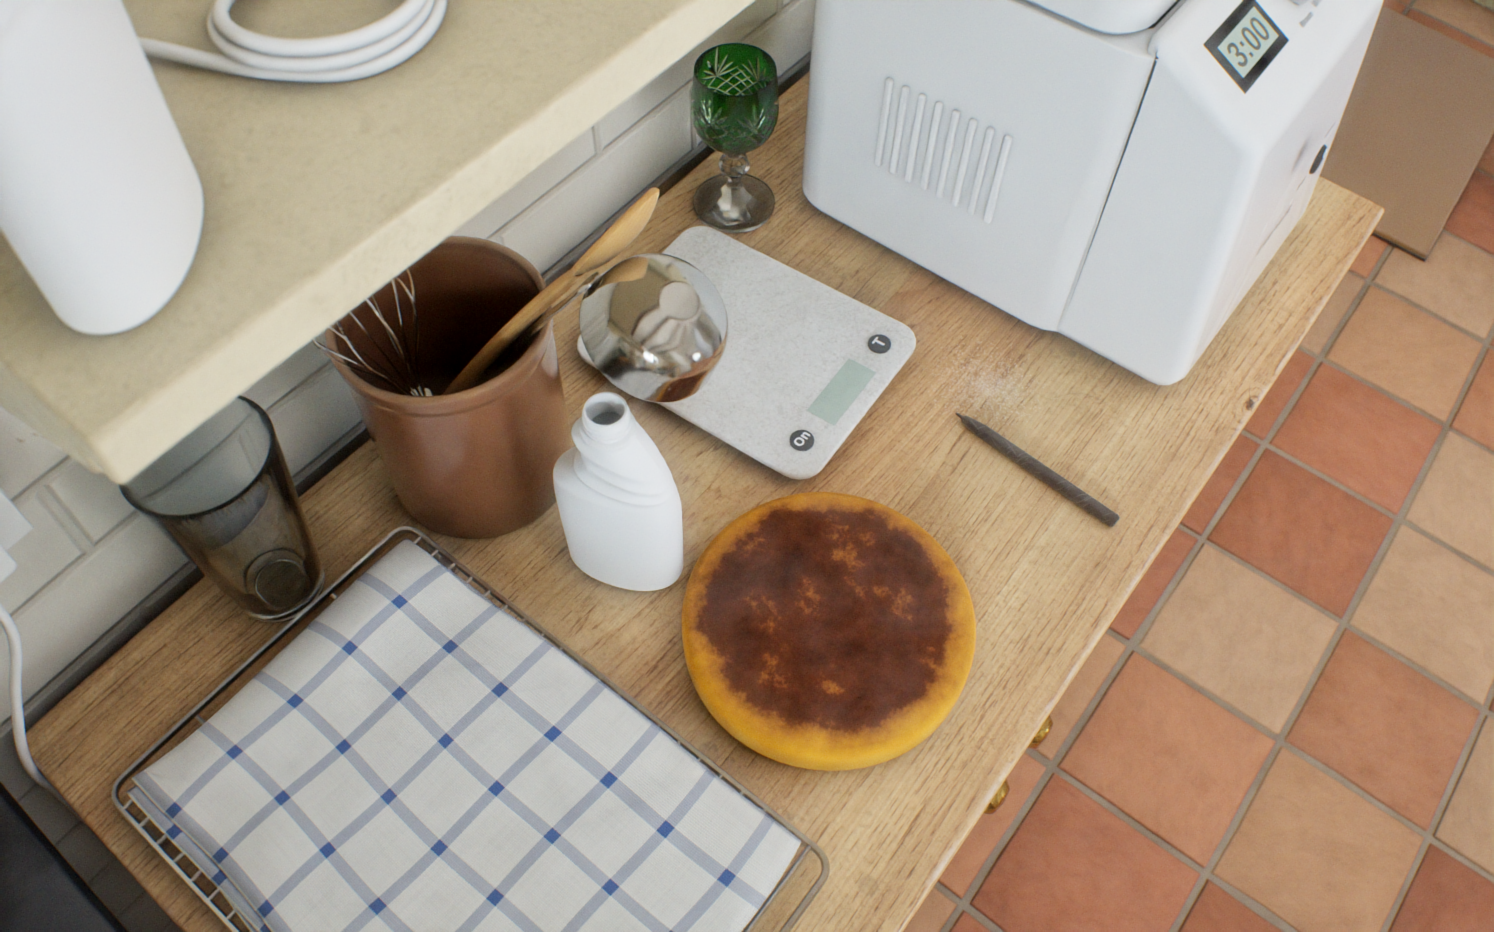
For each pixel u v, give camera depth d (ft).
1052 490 2.758
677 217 3.274
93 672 2.488
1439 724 5.513
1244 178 2.356
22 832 2.284
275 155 1.342
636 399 2.908
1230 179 2.368
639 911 2.125
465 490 2.494
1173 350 2.767
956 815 2.322
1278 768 5.401
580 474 2.308
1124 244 2.652
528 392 2.359
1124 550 2.667
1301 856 5.167
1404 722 5.522
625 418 2.171
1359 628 5.811
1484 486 6.291
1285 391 6.654
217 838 2.191
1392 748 5.446
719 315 2.105
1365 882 5.090
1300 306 3.091
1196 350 2.781
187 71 1.429
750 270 3.080
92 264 1.103
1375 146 7.773
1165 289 2.662
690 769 2.282
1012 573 2.631
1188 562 6.029
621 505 2.310
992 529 2.697
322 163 1.334
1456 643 5.755
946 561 2.524
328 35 1.469
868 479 2.774
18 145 0.976
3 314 1.205
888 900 2.230
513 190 2.876
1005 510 2.726
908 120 2.807
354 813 2.228
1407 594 5.915
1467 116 7.983
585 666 2.422
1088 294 2.822
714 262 3.096
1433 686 5.625
